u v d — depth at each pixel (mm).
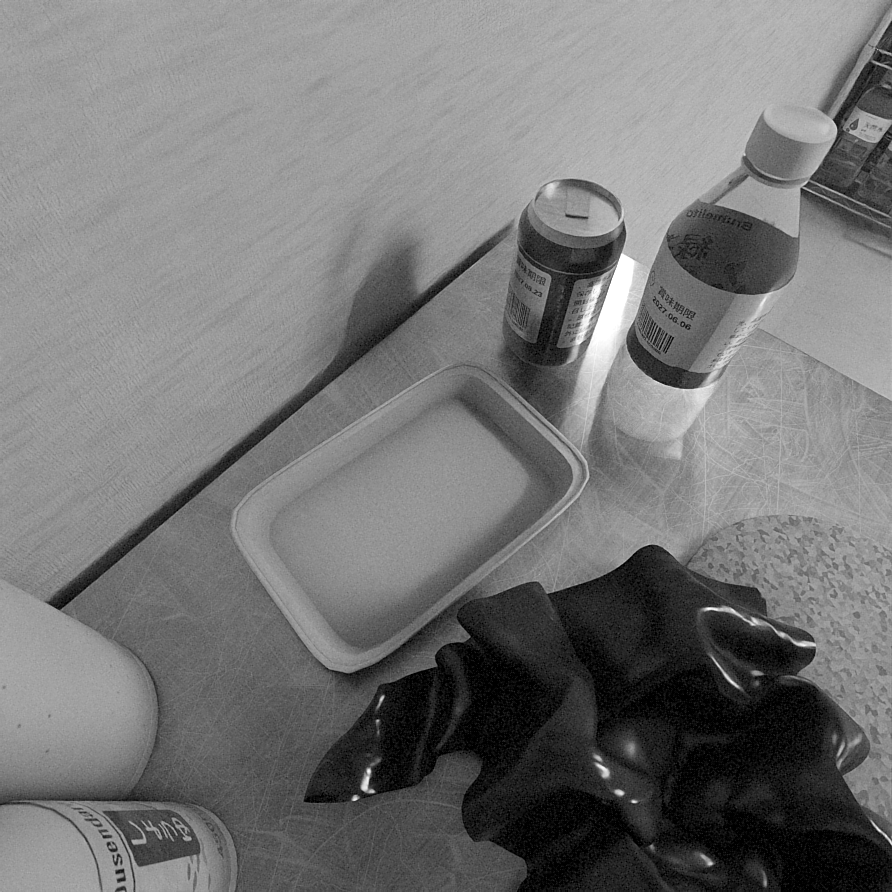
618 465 416
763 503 404
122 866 181
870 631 351
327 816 302
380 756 293
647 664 311
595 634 344
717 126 963
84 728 249
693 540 389
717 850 279
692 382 366
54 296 263
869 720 325
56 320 270
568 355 437
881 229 1943
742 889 241
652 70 631
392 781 294
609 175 711
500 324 481
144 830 209
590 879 244
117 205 261
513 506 394
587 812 268
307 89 304
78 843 170
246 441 443
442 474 405
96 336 291
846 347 1663
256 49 270
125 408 333
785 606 358
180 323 329
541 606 321
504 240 535
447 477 404
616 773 243
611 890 236
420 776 300
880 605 360
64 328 275
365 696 333
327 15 288
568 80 506
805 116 260
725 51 780
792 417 443
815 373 466
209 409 390
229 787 307
